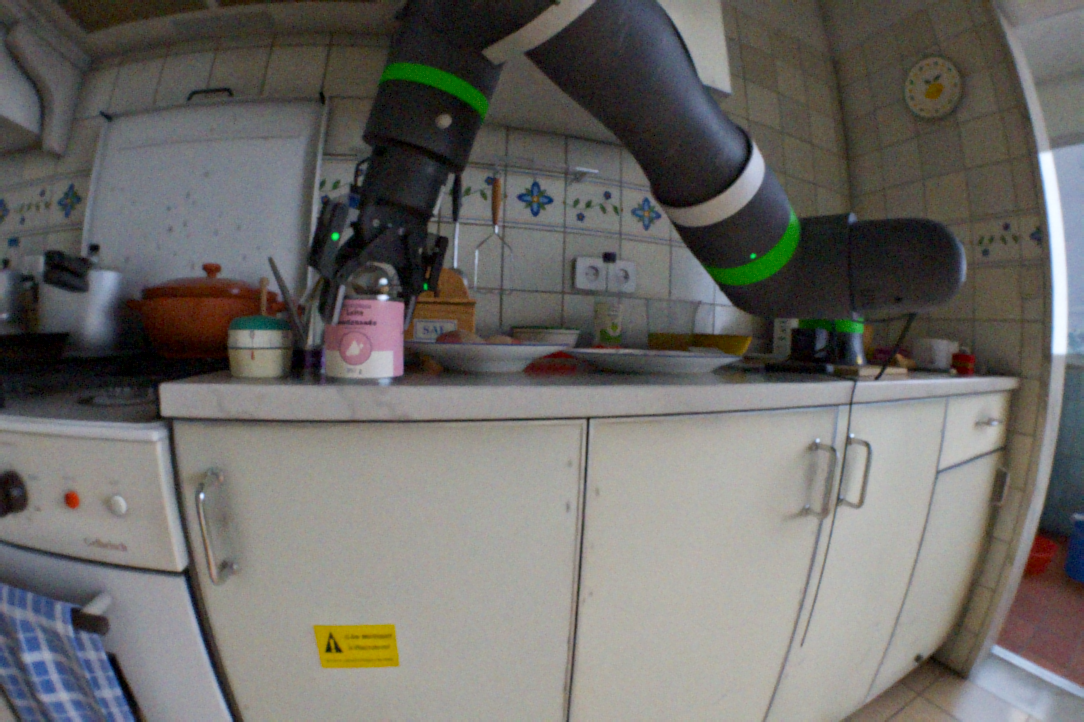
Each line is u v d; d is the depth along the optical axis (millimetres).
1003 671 653
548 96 783
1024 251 687
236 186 759
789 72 1148
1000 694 581
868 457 490
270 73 772
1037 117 600
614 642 447
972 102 744
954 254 292
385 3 720
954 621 779
